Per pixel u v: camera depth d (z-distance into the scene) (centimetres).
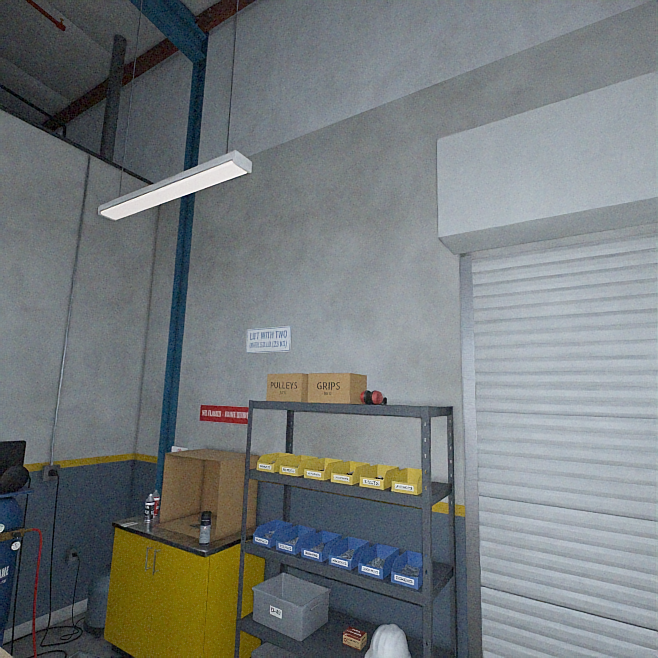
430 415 206.6
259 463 261.3
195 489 333.1
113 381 381.9
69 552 336.7
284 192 340.8
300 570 280.4
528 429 216.0
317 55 343.9
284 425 305.7
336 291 298.6
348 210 303.5
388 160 291.4
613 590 186.5
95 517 360.9
